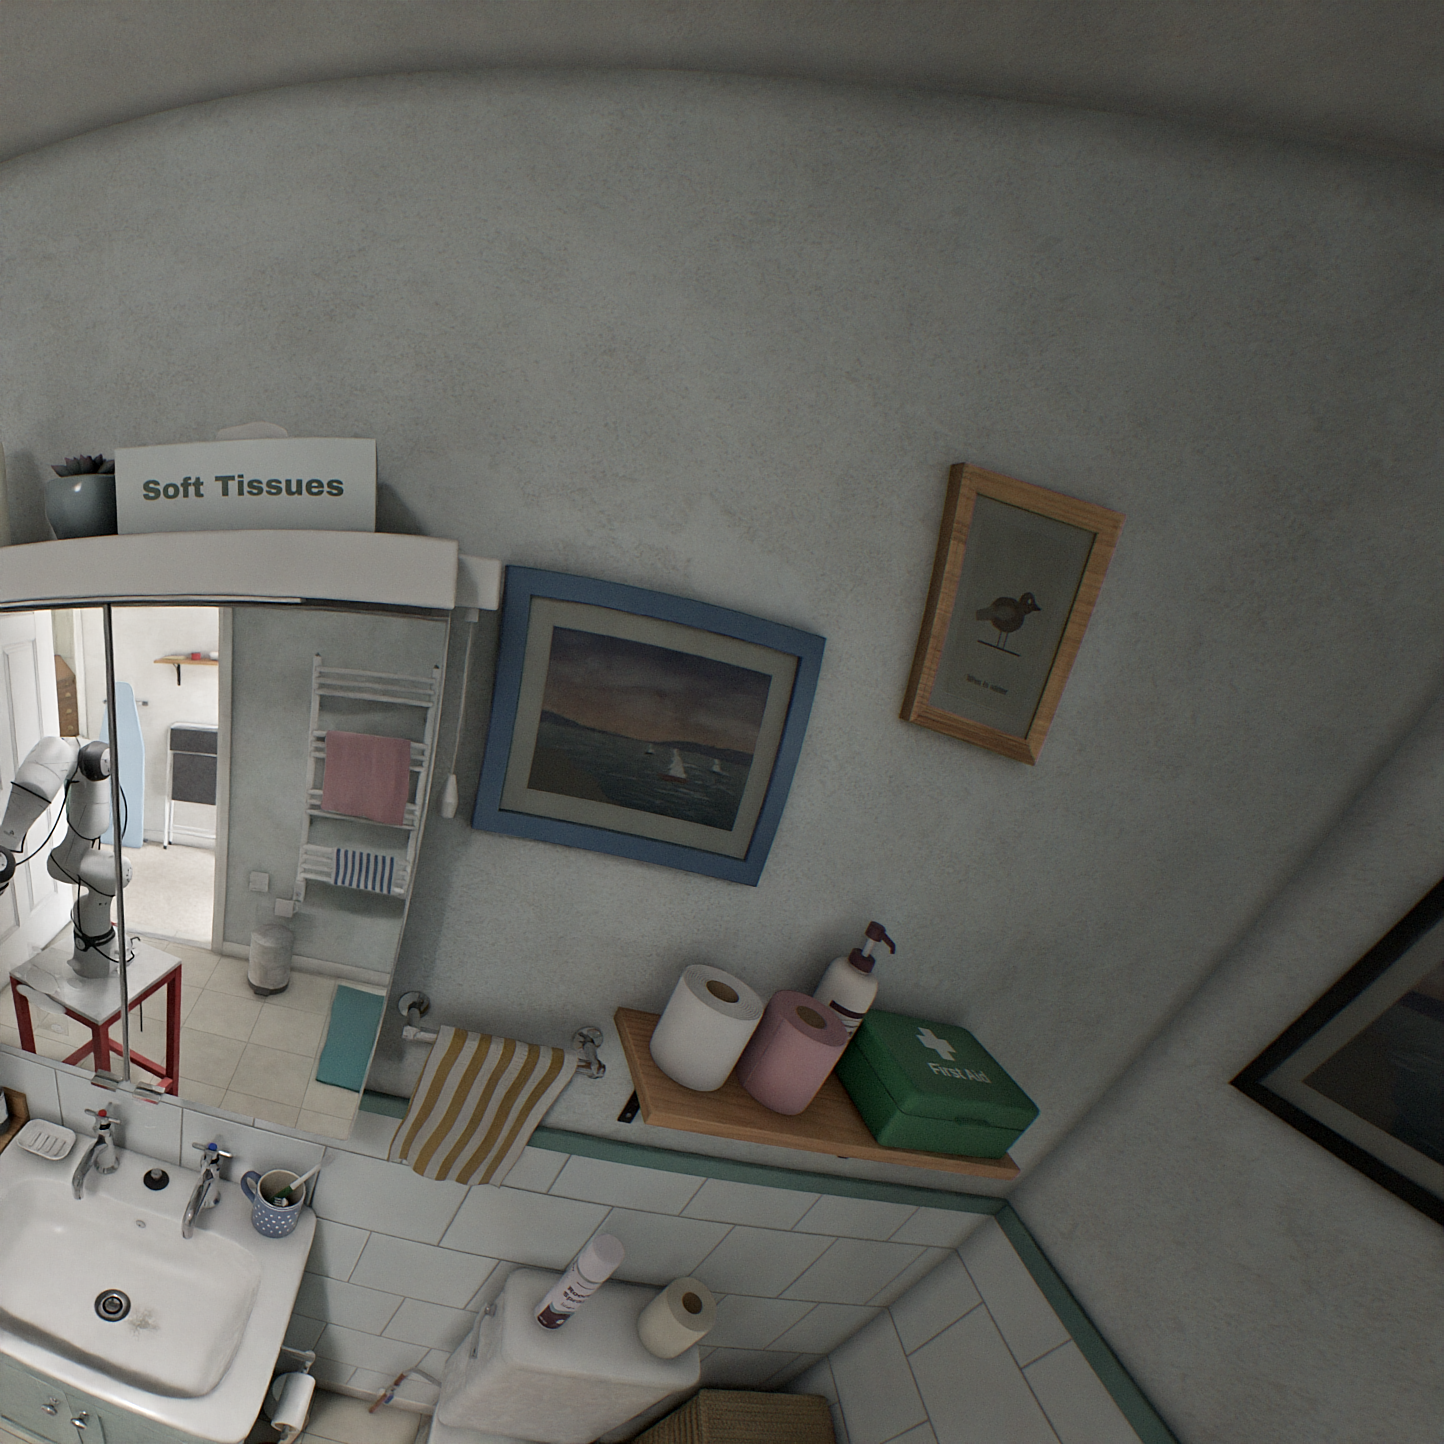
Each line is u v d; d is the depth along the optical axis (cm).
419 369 43.0
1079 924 23.3
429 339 40.9
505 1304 82.3
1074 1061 26.0
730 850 48.4
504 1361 74.4
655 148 19.4
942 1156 30.7
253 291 44.8
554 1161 75.6
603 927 60.5
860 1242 52.1
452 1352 106.5
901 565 26.4
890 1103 34.9
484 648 54.1
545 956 65.5
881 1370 46.6
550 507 44.3
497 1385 78.0
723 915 52.2
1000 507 17.2
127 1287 102.7
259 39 23.4
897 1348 45.4
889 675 31.6
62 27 22.7
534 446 42.1
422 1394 119.5
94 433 59.6
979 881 31.2
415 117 27.2
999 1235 34.1
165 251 45.2
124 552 47.9
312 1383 90.4
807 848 43.8
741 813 46.2
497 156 26.7
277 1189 100.3
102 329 52.6
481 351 39.4
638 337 31.2
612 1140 70.4
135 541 47.1
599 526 42.8
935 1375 35.7
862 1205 50.6
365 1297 108.5
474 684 56.3
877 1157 35.4
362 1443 119.8
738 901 50.6
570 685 50.7
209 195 39.8
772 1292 64.2
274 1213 92.1
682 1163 65.0
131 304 49.9
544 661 50.9
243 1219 99.7
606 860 57.2
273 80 28.6
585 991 64.7
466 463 46.0
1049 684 19.4
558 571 47.0
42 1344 92.6
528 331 36.2
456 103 24.7
